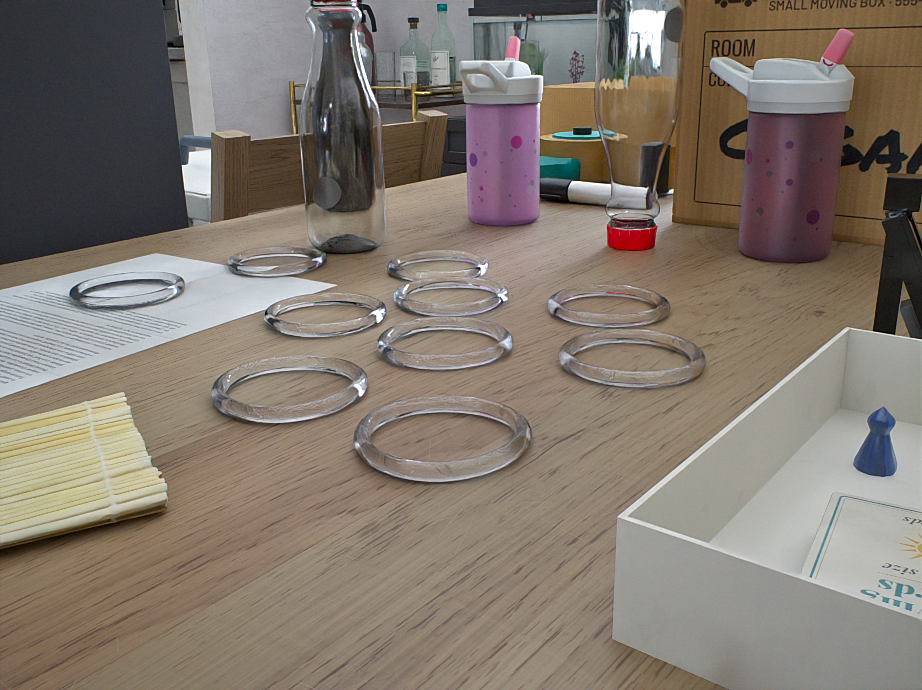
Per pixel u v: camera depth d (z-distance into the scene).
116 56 0.841
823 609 0.220
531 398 0.443
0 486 0.344
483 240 0.795
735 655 0.239
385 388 0.460
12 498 0.335
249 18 2.885
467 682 0.248
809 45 0.736
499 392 0.452
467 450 0.388
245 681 0.250
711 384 0.456
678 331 0.539
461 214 0.915
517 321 0.565
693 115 0.813
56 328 0.569
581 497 0.347
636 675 0.249
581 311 0.582
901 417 0.403
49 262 0.747
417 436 0.403
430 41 3.120
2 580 0.300
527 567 0.301
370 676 0.251
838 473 0.357
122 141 0.862
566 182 0.959
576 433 0.403
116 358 0.512
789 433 0.363
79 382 0.477
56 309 0.611
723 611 0.238
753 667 0.237
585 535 0.320
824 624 0.220
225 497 0.352
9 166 0.783
